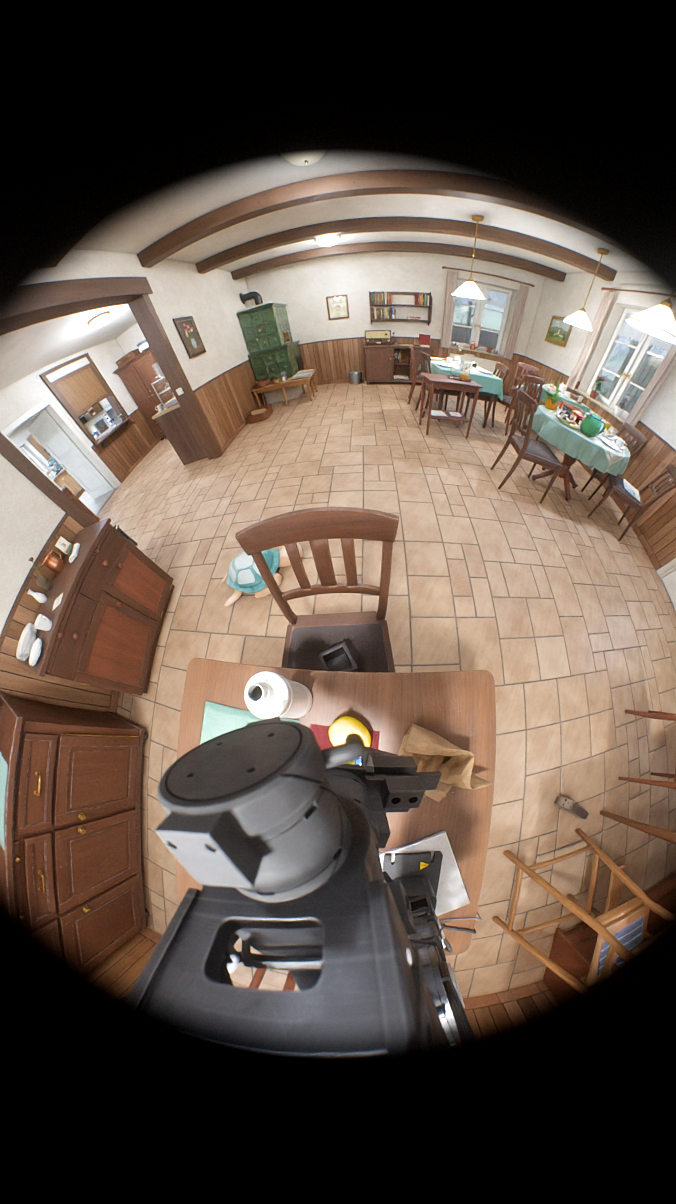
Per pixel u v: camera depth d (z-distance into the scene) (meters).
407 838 0.347
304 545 1.646
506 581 1.376
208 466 2.454
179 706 1.236
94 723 0.802
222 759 0.065
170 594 1.599
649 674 0.889
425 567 1.477
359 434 2.320
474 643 1.239
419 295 1.757
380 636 0.846
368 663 0.800
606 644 1.072
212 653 1.373
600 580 1.278
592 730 0.871
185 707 0.517
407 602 1.389
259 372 2.741
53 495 0.714
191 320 1.172
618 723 0.833
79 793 0.530
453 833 0.336
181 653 1.393
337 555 1.579
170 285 0.730
